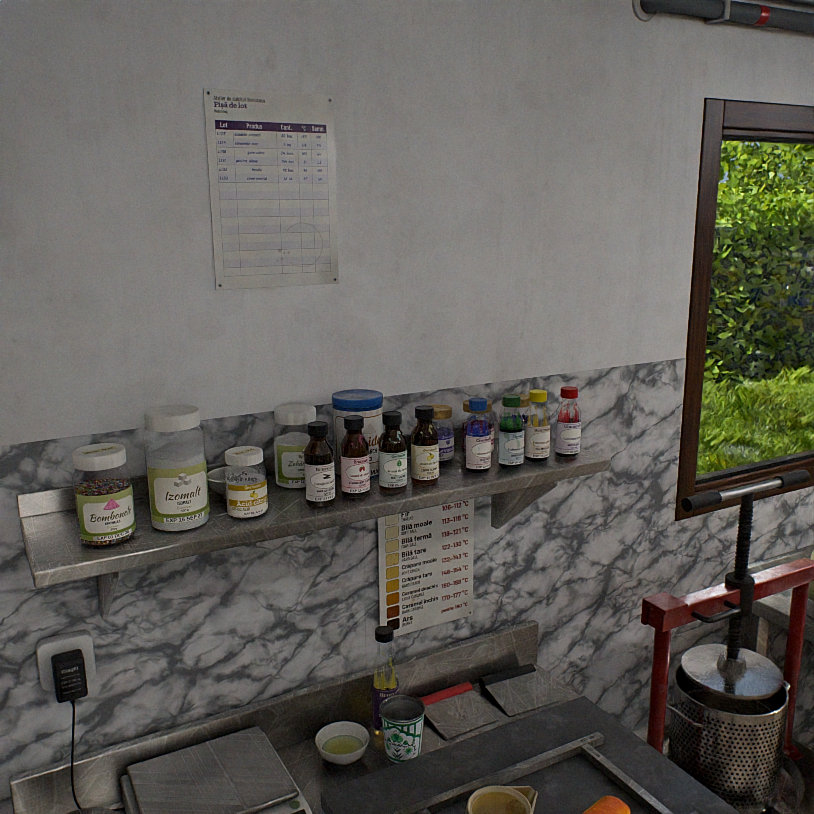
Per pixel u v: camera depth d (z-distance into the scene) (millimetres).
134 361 1235
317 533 1444
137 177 1184
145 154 1183
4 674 1233
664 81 1617
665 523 1876
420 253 1432
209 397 1302
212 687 1405
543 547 1709
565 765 1343
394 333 1439
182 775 1270
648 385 1761
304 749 1447
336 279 1361
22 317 1149
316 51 1273
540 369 1613
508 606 1695
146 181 1191
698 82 1660
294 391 1370
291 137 1278
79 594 1263
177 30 1170
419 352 1472
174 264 1234
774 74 1758
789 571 1703
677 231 1714
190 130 1206
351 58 1302
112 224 1181
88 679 1269
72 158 1139
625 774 1298
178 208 1221
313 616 1474
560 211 1559
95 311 1194
